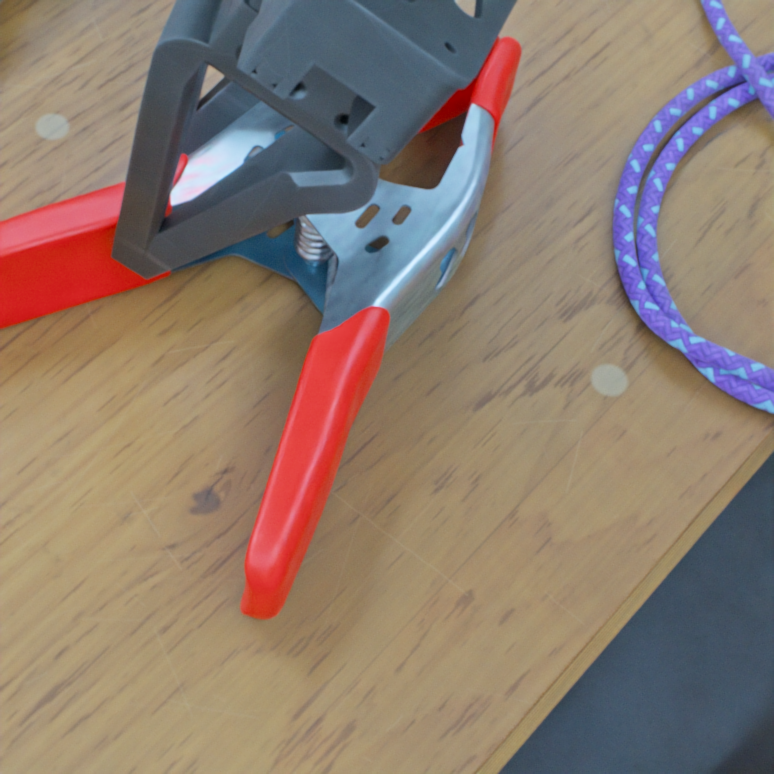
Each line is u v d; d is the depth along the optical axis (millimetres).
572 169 492
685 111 503
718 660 1261
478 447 447
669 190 492
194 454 437
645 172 494
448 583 428
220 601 419
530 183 488
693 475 449
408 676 415
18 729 399
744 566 1299
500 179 488
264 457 439
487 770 422
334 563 427
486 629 423
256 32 342
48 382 443
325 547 429
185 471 435
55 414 439
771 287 480
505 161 491
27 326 450
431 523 435
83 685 406
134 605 417
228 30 365
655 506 444
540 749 1215
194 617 417
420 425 448
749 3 529
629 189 484
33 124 480
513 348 462
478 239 477
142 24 501
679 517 443
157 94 378
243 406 445
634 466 449
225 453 438
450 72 337
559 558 434
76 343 449
